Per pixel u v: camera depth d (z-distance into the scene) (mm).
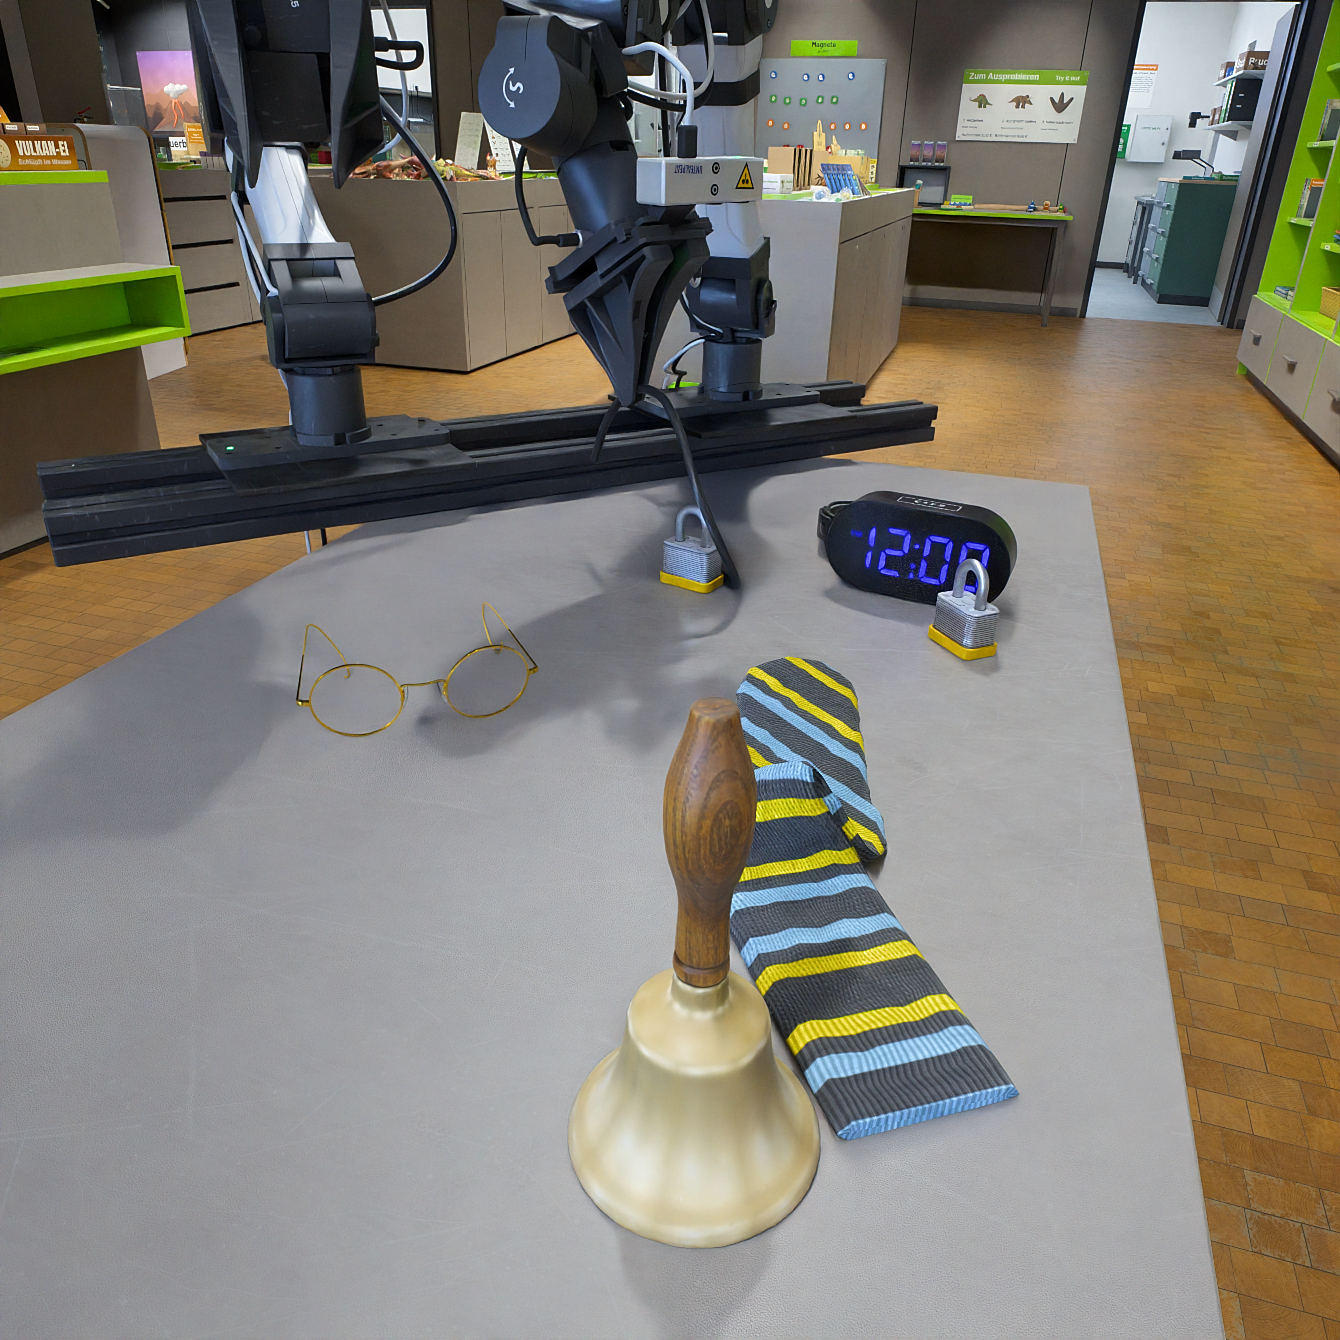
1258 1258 1082
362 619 691
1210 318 8027
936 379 5428
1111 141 7284
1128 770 543
